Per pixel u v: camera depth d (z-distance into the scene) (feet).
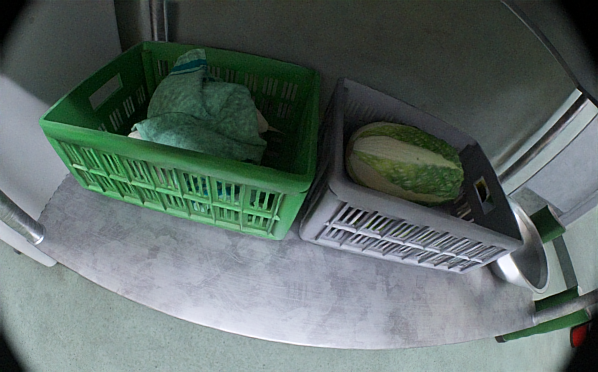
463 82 1.541
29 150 0.783
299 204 0.834
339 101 1.108
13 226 0.564
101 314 1.160
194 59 1.204
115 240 0.923
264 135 1.574
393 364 1.451
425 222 0.834
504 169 2.178
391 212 0.821
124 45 1.632
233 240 1.109
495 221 1.111
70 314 1.050
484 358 1.533
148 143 0.658
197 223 1.111
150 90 1.410
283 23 1.475
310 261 1.142
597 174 1.822
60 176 1.104
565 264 2.763
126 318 1.218
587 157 1.718
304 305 0.996
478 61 1.347
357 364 1.420
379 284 1.145
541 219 1.615
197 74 1.110
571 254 2.674
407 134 1.133
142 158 0.699
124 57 1.017
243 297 0.954
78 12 0.761
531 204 2.895
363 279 1.144
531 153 1.654
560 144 1.598
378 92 1.353
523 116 1.563
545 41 0.725
